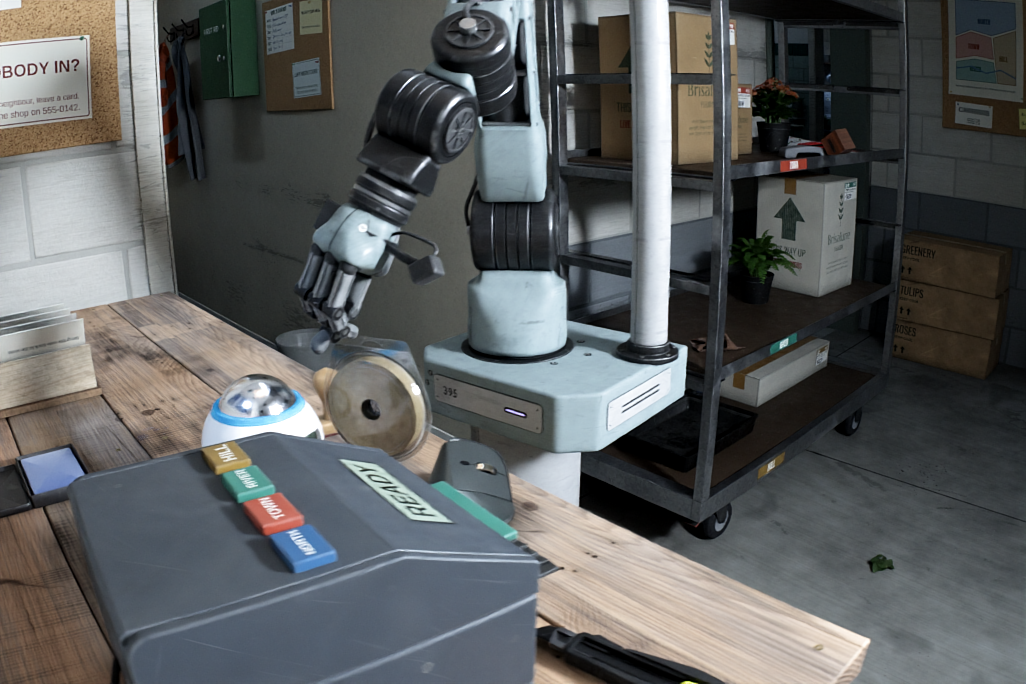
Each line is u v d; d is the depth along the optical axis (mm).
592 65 2296
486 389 1041
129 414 952
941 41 3233
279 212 3555
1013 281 3171
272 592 355
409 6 2511
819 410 2483
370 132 731
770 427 2391
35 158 1409
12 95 1341
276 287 3728
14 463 807
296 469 482
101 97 1457
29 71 1352
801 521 2204
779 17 2697
